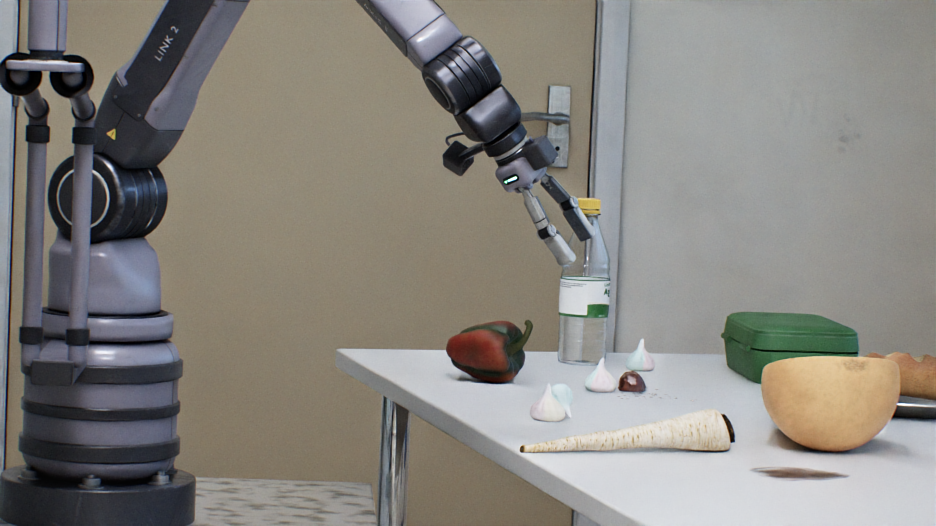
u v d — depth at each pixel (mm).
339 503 3028
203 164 4795
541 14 4925
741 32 5021
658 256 5017
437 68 2640
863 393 2754
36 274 2612
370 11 2692
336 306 4876
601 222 4971
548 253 4966
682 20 4991
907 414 3116
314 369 4875
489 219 4933
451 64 2639
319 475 4894
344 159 4857
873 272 5126
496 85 2666
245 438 4854
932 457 2806
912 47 5108
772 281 5077
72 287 2616
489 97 2659
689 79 5004
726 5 5010
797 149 5068
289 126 4827
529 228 4953
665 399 3198
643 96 4984
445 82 2633
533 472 2657
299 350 4865
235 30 4789
